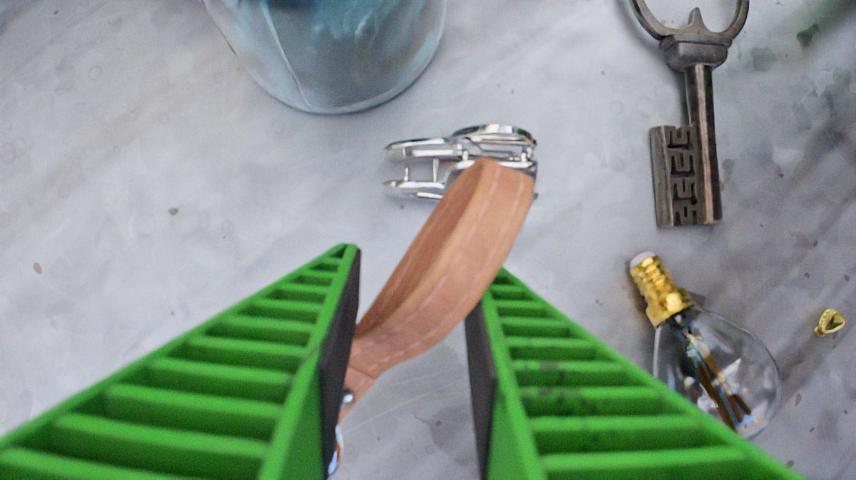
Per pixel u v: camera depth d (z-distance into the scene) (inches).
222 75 8.40
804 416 9.79
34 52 7.53
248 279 7.95
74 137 7.54
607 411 3.45
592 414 3.43
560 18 10.07
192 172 8.01
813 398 9.90
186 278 7.69
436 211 5.76
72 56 7.72
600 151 9.78
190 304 7.64
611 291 9.36
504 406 3.23
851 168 11.05
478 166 5.40
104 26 7.96
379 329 4.87
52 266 7.09
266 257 8.09
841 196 10.86
